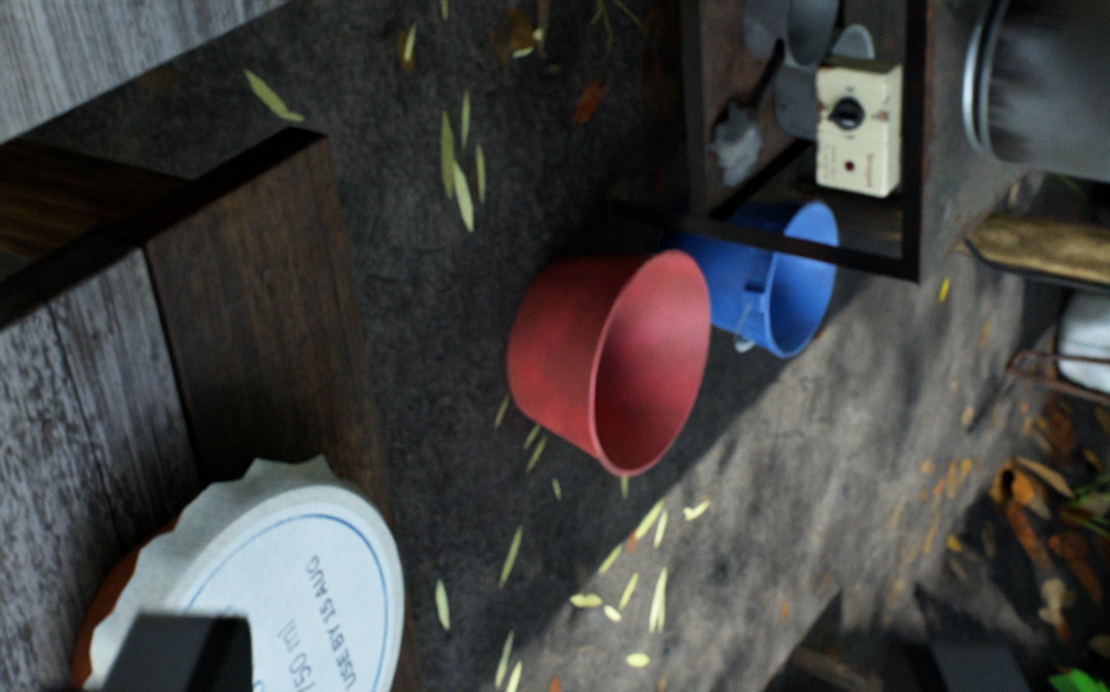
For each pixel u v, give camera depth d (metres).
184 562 0.646
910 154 2.120
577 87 2.311
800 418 3.264
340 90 1.895
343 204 1.945
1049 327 4.629
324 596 0.724
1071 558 4.552
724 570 3.123
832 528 3.554
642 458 2.390
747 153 2.386
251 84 1.769
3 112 0.469
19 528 0.668
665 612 2.946
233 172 0.743
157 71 1.654
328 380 0.812
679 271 2.387
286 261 0.766
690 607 3.031
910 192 2.148
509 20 2.135
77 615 0.706
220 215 0.723
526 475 2.436
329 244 0.789
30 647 0.687
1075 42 2.063
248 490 0.680
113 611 0.657
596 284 2.250
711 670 3.180
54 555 0.687
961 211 2.266
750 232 2.328
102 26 0.492
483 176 2.167
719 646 3.186
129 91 1.632
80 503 0.692
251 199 0.737
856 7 3.039
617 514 2.706
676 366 2.471
